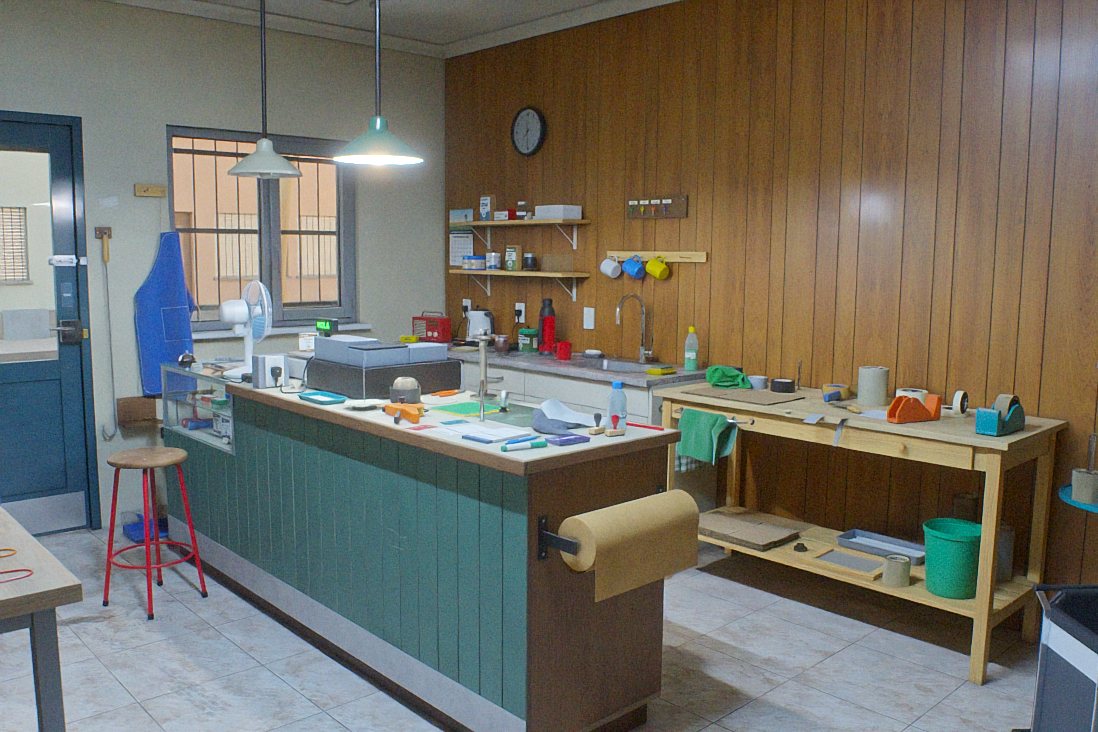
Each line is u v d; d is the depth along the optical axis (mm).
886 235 3751
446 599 2635
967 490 3581
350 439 2964
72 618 3517
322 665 3164
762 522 3988
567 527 2349
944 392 3622
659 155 4606
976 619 3022
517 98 5358
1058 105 3222
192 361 4166
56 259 4422
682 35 4438
